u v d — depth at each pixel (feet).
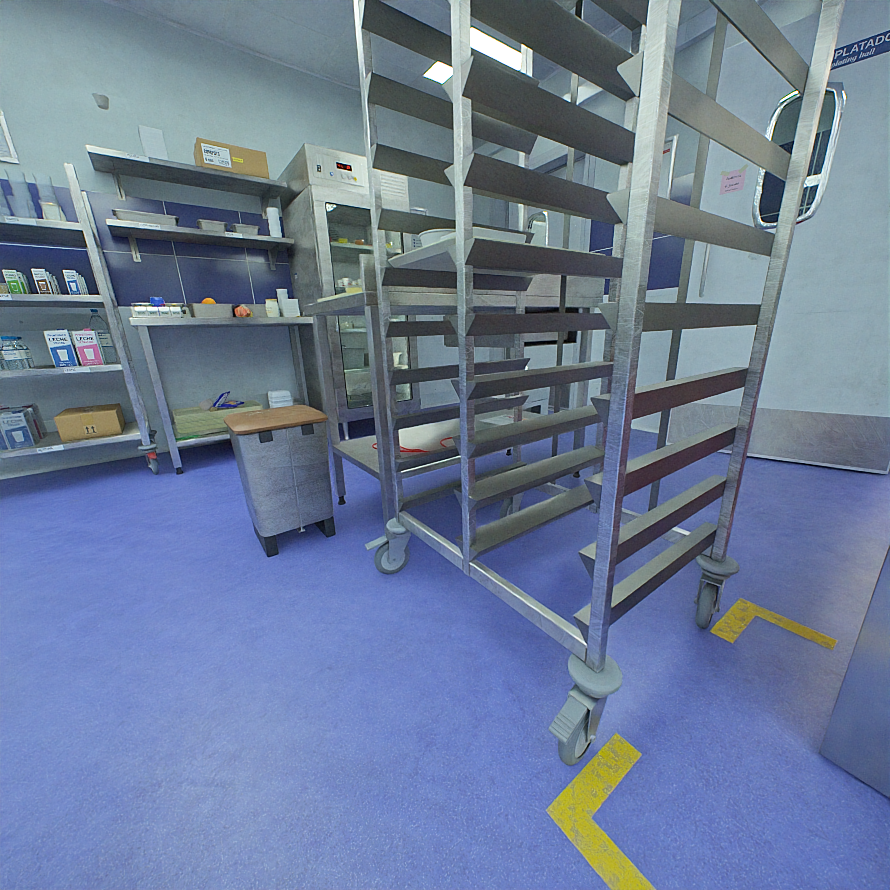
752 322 2.695
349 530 5.221
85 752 2.526
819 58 2.279
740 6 1.766
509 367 4.475
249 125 8.910
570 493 4.008
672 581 3.962
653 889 1.821
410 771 2.339
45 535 5.403
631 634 3.305
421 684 2.907
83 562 4.702
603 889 1.830
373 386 4.144
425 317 12.657
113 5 7.342
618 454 1.864
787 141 6.664
